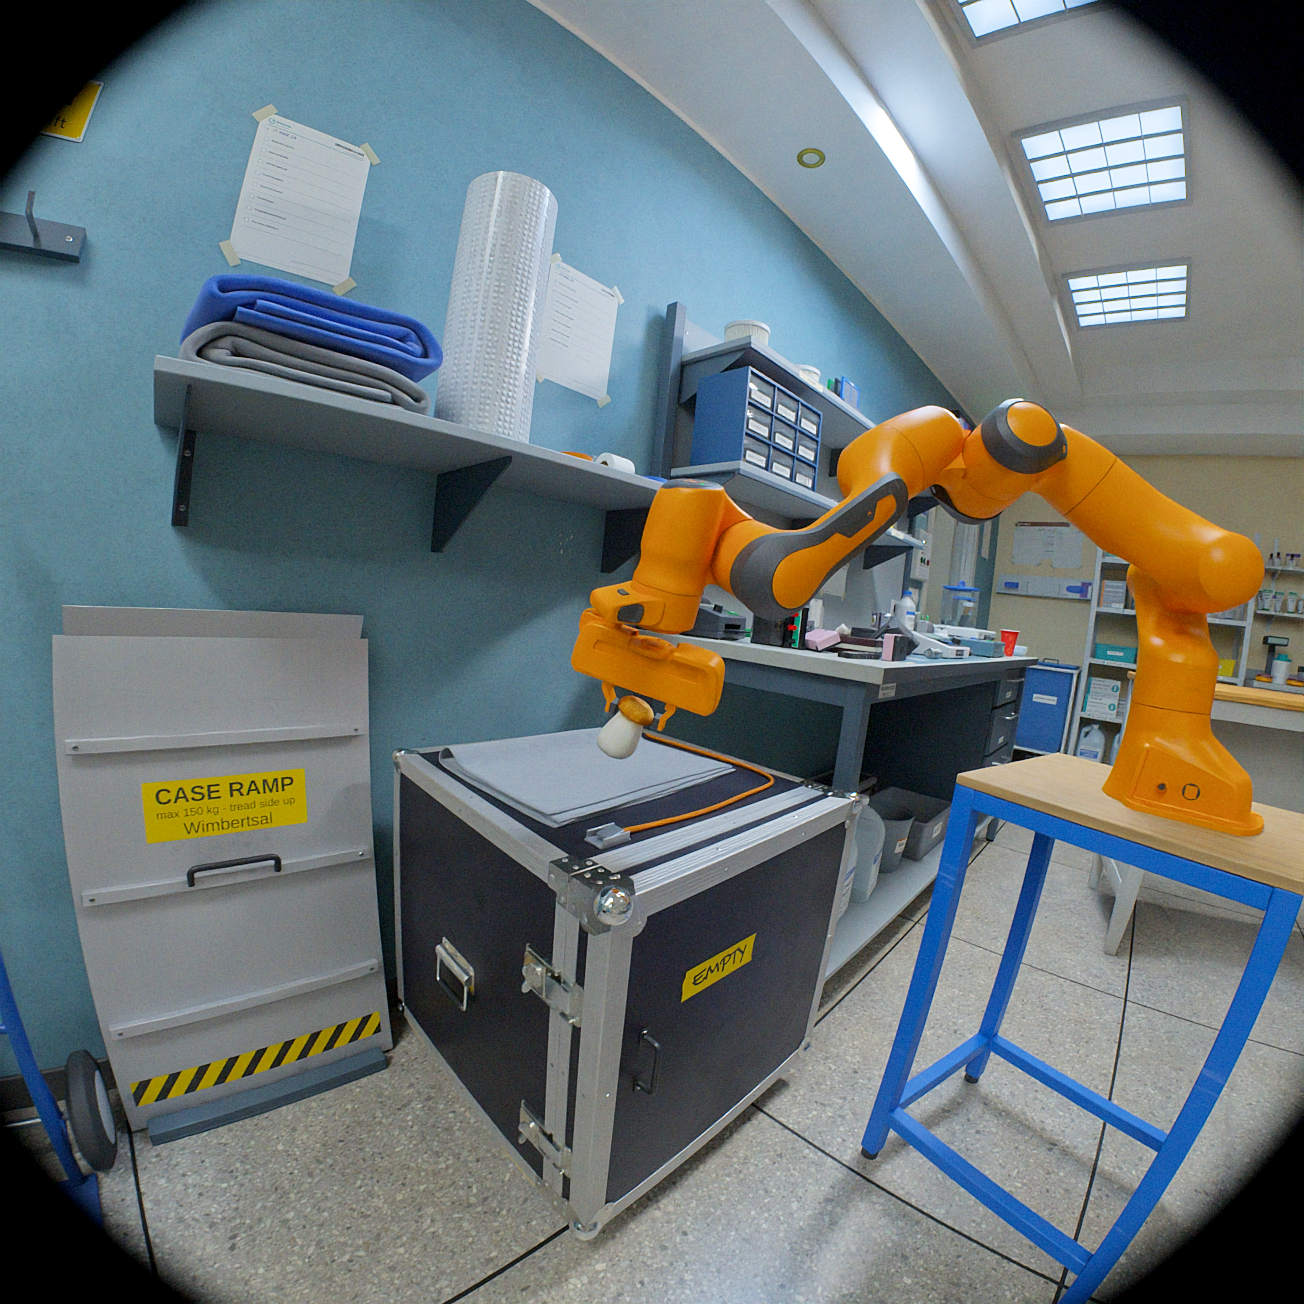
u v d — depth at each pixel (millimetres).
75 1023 702
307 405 657
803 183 1621
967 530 3764
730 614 1399
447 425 778
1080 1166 773
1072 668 3524
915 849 1888
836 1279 620
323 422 736
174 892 754
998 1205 627
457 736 1202
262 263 792
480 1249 639
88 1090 577
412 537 1072
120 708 724
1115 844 592
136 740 727
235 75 668
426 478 1074
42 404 615
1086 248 2059
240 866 844
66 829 660
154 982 729
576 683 1418
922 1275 612
